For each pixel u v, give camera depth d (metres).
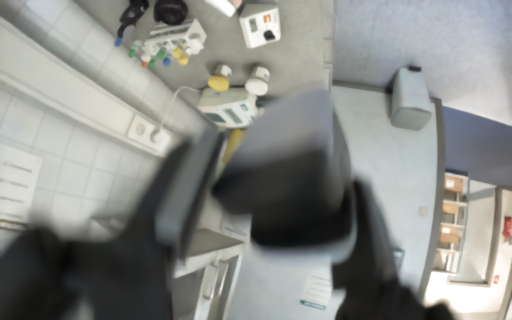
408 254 1.235
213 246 0.743
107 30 0.459
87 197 0.517
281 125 0.059
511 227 2.109
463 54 0.913
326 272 1.383
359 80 1.660
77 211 0.484
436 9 0.751
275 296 1.431
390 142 1.497
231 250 0.834
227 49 0.494
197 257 0.581
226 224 1.453
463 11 0.659
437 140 1.365
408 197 1.348
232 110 0.693
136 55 0.583
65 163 0.436
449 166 2.627
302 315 1.331
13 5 0.189
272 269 1.500
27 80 0.266
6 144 0.269
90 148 0.510
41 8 0.257
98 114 0.473
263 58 0.500
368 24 1.080
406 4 0.825
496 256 2.171
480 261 2.510
